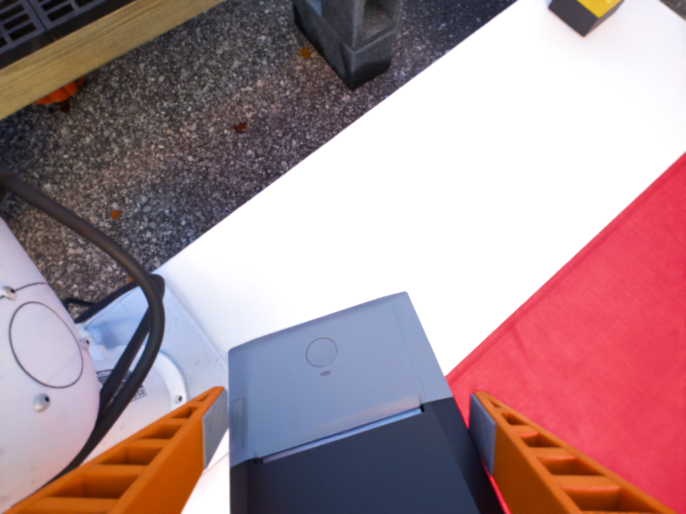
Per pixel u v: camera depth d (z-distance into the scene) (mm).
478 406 126
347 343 148
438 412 124
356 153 483
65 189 1383
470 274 444
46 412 132
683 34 530
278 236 455
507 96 504
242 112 1469
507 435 106
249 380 149
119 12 744
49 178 1398
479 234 457
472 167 478
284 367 148
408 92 505
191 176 1402
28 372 131
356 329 152
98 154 1423
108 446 283
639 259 449
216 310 433
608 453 397
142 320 235
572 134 490
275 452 129
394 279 443
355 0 1107
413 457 117
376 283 441
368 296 438
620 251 451
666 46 525
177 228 1349
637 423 404
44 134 1443
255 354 156
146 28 801
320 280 442
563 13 526
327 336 153
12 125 1452
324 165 478
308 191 470
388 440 122
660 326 429
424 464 115
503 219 461
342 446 124
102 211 1367
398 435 122
